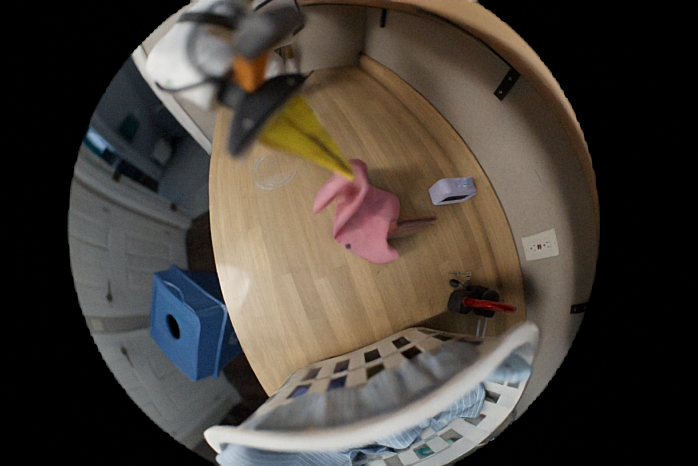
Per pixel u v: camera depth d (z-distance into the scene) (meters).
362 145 0.425
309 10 0.244
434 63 0.264
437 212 0.373
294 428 0.077
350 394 0.132
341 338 0.301
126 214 0.581
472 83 0.205
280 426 0.078
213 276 0.909
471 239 0.353
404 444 0.087
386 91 0.516
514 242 0.258
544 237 0.158
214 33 0.050
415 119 0.467
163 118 1.225
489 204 0.322
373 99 0.493
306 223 0.367
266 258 0.347
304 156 0.168
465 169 0.371
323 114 0.464
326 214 0.372
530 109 0.097
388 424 0.056
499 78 0.124
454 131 0.347
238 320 0.306
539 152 0.126
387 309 0.316
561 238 0.105
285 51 0.428
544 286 0.151
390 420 0.059
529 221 0.204
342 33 0.393
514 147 0.191
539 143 0.116
